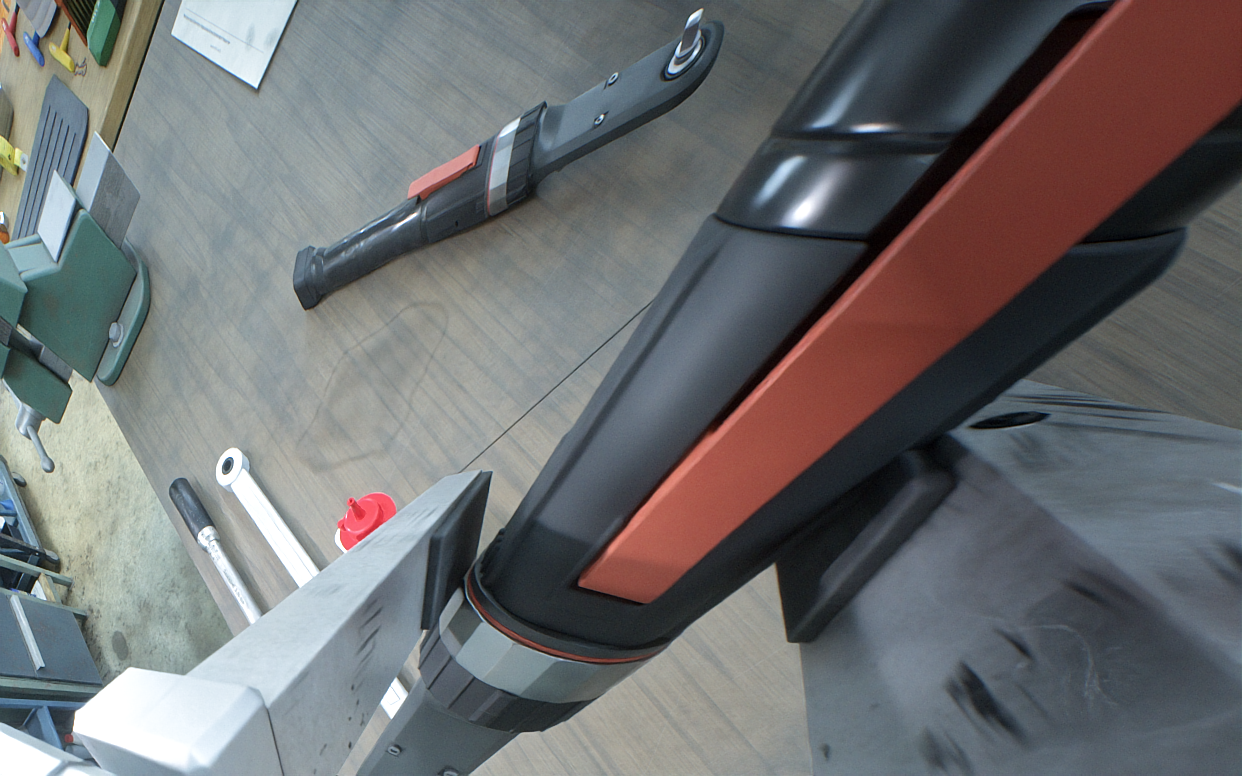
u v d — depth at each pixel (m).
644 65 0.216
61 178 0.439
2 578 2.269
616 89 0.224
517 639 0.067
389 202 0.322
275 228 0.386
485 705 0.079
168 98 0.453
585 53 0.246
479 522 0.077
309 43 0.349
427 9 0.294
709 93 0.219
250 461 0.431
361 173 0.333
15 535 2.165
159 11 0.501
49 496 2.258
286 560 0.398
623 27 0.236
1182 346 0.154
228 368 0.437
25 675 1.602
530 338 0.276
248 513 0.439
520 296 0.277
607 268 0.249
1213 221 0.149
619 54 0.238
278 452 0.408
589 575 0.054
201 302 0.451
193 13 0.420
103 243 0.456
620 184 0.242
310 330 0.374
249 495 0.416
